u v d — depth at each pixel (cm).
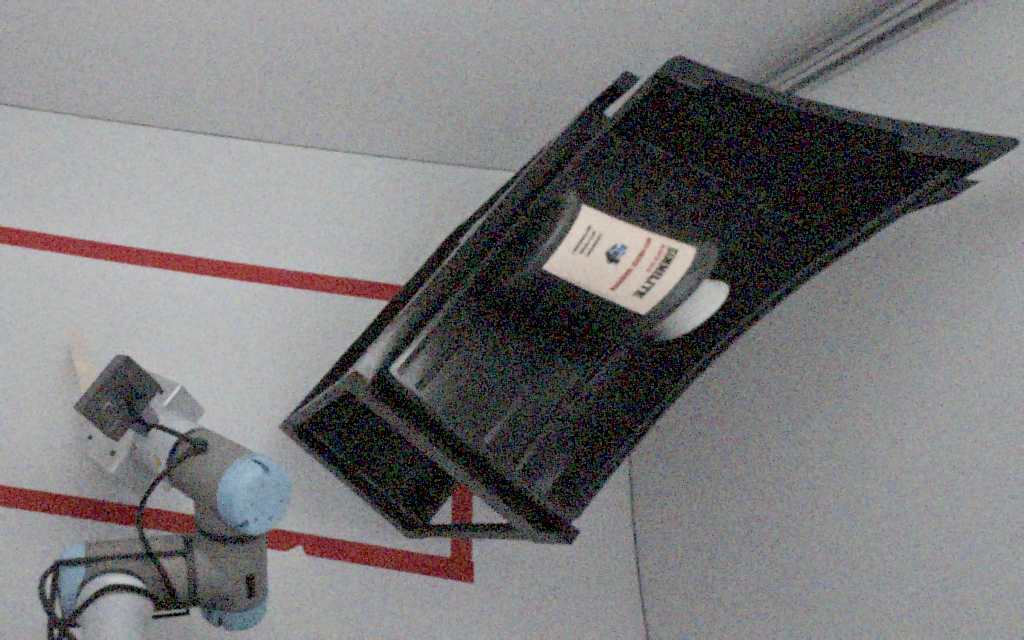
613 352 55.4
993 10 66.0
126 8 70.3
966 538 58.1
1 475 77.9
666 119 57.7
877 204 54.3
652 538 76.4
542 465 53.1
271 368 82.0
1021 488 56.9
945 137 53.6
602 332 51.0
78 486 77.9
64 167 87.5
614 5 65.5
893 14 67.1
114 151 88.3
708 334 52.6
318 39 70.9
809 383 65.3
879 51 69.9
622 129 59.2
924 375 60.5
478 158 87.4
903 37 69.0
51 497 77.5
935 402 59.8
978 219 61.2
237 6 68.1
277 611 75.2
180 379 81.3
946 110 65.0
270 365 82.1
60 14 72.4
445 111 79.4
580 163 59.3
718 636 69.7
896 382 61.4
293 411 78.0
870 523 61.3
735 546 68.5
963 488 58.4
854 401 62.9
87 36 74.9
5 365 81.1
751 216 58.3
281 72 76.3
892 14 67.2
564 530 49.1
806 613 64.1
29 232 85.2
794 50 72.2
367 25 68.4
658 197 58.8
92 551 53.3
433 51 70.8
